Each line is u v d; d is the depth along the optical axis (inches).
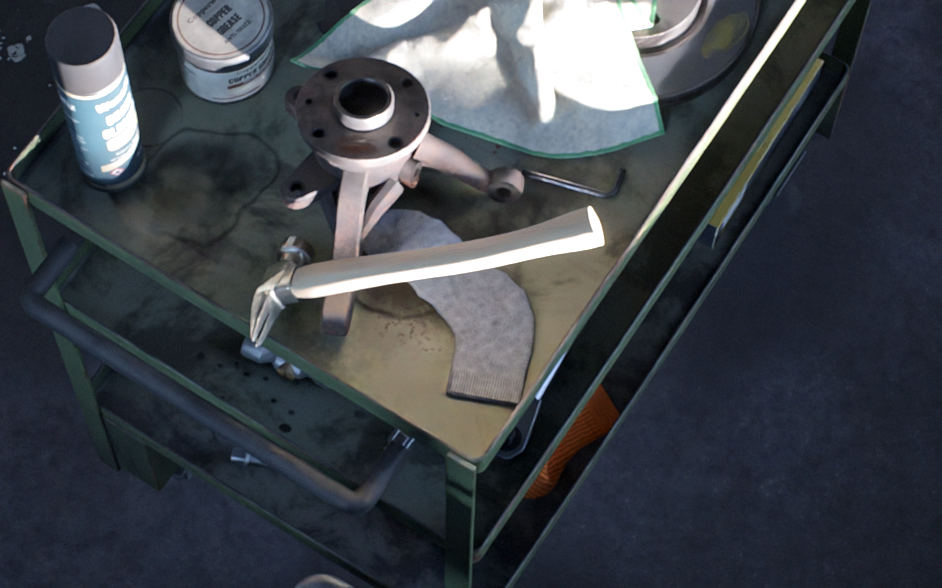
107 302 96.48
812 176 125.59
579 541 116.53
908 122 127.14
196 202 87.25
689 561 116.13
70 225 86.33
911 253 123.68
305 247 85.06
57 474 117.64
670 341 107.02
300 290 83.31
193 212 87.07
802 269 123.18
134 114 84.56
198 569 115.60
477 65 89.71
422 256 80.70
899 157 126.19
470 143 88.47
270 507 104.59
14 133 126.11
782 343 121.33
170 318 96.21
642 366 107.80
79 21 79.83
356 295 85.69
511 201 86.75
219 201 87.25
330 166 84.50
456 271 79.98
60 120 88.10
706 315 121.96
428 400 83.95
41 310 85.68
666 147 88.52
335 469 92.16
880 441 119.02
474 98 89.20
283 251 85.10
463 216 87.13
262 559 115.88
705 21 89.96
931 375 120.64
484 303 85.20
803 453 118.69
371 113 84.99
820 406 119.82
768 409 119.72
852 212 124.69
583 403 94.06
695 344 121.24
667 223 98.40
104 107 81.81
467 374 84.03
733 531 116.84
